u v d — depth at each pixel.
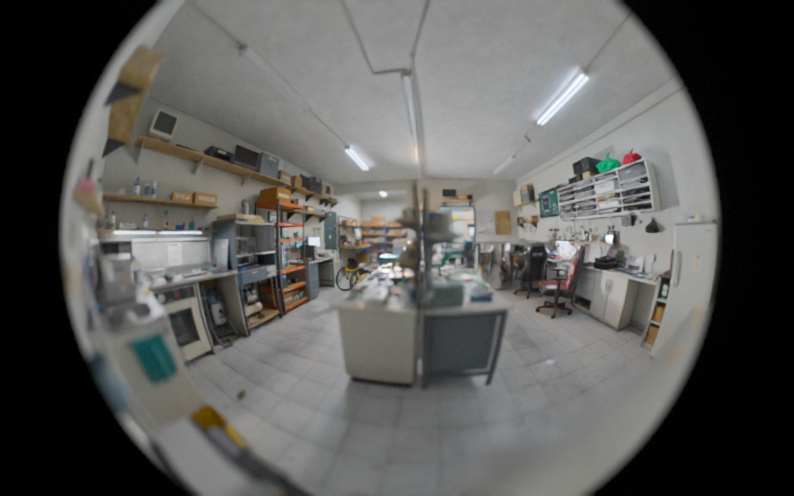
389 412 0.956
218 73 0.831
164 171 1.012
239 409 0.663
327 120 2.264
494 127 2.331
